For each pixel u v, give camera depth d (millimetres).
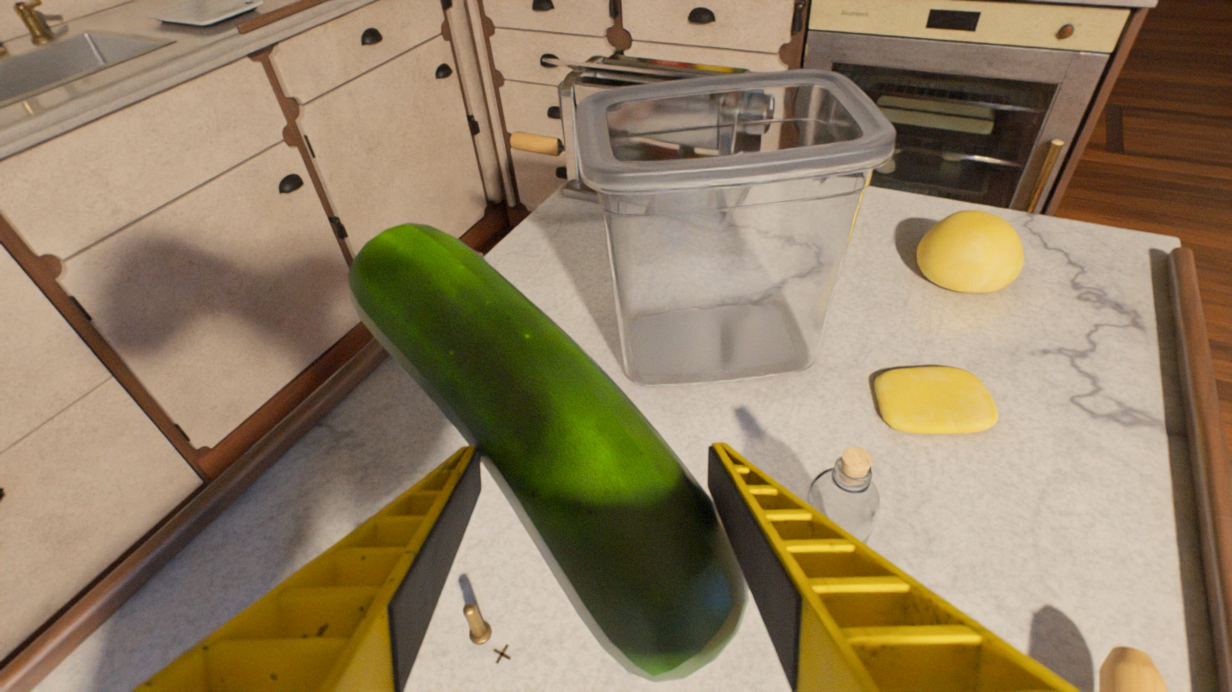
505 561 426
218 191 1429
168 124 1301
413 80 1838
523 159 2164
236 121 1422
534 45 1866
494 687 369
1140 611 373
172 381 1456
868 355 539
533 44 1865
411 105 1857
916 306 579
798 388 518
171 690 83
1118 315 551
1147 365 508
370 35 1649
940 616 97
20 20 1475
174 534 439
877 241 655
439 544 129
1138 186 2348
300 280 1686
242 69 1402
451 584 417
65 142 1159
